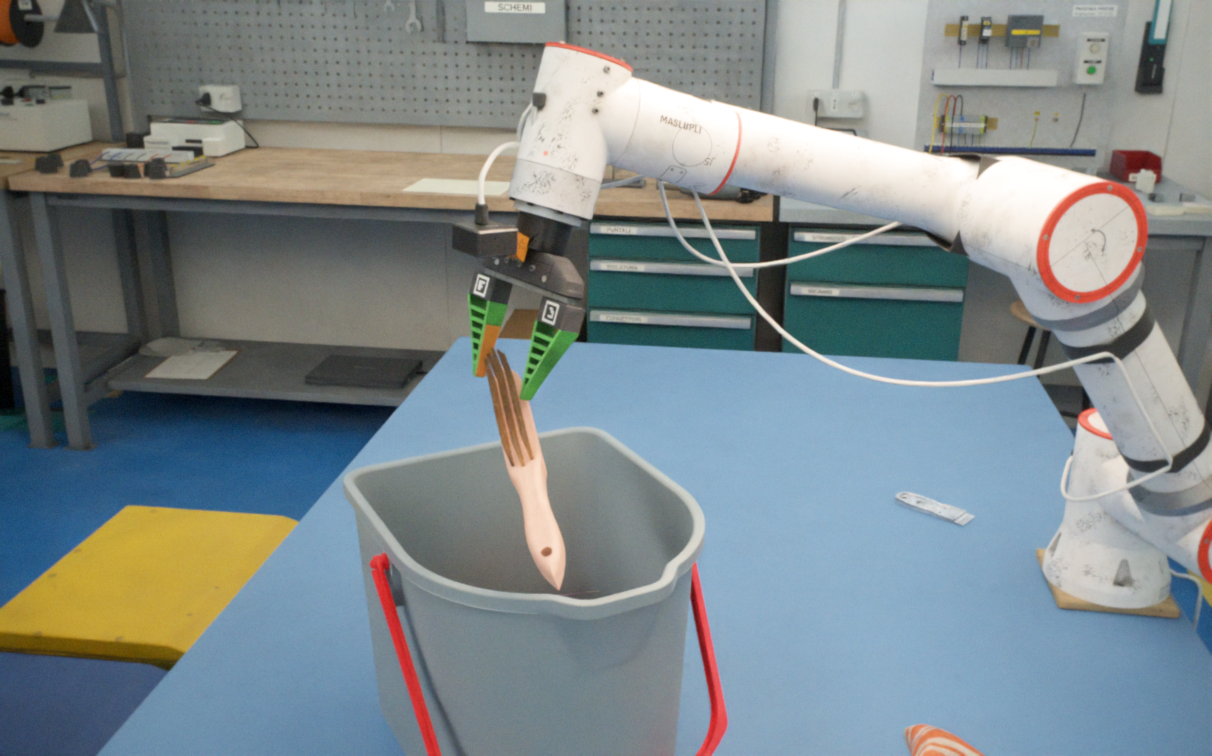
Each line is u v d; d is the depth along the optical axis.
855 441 1.966
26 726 1.470
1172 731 1.237
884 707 1.267
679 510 1.155
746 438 1.974
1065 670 1.339
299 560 1.563
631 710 1.048
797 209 3.223
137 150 3.841
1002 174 1.185
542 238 1.026
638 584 1.253
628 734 1.056
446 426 2.014
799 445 1.947
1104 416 1.253
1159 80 3.670
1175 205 3.178
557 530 0.928
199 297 4.435
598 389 2.194
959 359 4.091
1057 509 1.730
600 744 1.042
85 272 4.469
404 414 2.065
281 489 3.590
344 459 3.806
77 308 4.524
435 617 1.018
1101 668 1.344
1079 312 1.149
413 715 1.118
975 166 1.234
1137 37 3.678
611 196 3.363
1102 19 3.428
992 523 1.685
